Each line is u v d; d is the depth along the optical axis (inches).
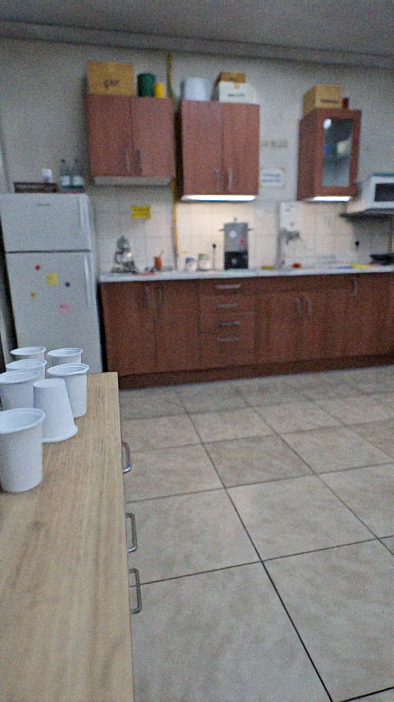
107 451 21.87
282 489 67.90
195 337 119.25
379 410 101.27
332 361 134.52
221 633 42.07
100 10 104.52
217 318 119.36
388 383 122.30
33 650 10.73
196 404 108.75
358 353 133.07
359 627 42.36
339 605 45.08
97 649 10.71
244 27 113.89
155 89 112.80
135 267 132.45
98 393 31.57
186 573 50.24
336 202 142.49
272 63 127.26
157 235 131.60
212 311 118.51
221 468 75.19
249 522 59.63
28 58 112.82
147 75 113.46
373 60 132.91
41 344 107.20
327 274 123.87
